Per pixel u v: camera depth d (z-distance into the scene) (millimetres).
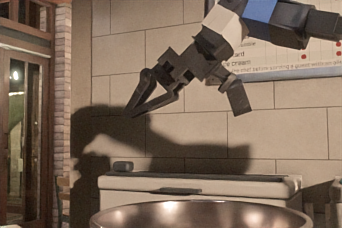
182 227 511
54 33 5911
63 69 5816
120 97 990
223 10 548
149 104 549
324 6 792
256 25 541
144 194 794
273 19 528
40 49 5643
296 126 806
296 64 808
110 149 993
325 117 783
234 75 551
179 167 910
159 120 940
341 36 492
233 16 538
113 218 456
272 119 827
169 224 508
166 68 546
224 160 866
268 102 833
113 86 1001
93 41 1036
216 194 728
